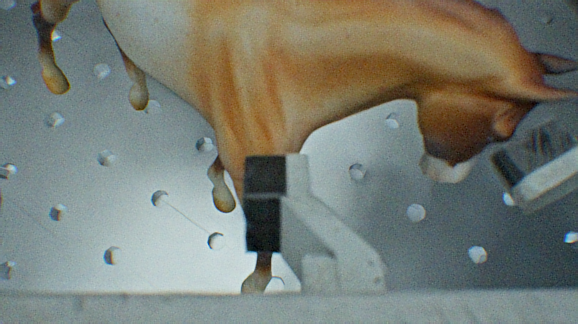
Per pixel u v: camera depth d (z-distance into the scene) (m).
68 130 0.357
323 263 0.085
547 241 0.341
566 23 0.391
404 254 0.337
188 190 0.347
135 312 0.067
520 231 0.343
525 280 0.333
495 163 0.119
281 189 0.102
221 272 0.331
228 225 0.340
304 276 0.082
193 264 0.332
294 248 0.102
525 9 0.394
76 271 0.329
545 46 0.385
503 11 0.393
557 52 0.383
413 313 0.068
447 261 0.336
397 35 0.119
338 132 0.361
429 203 0.347
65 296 0.070
